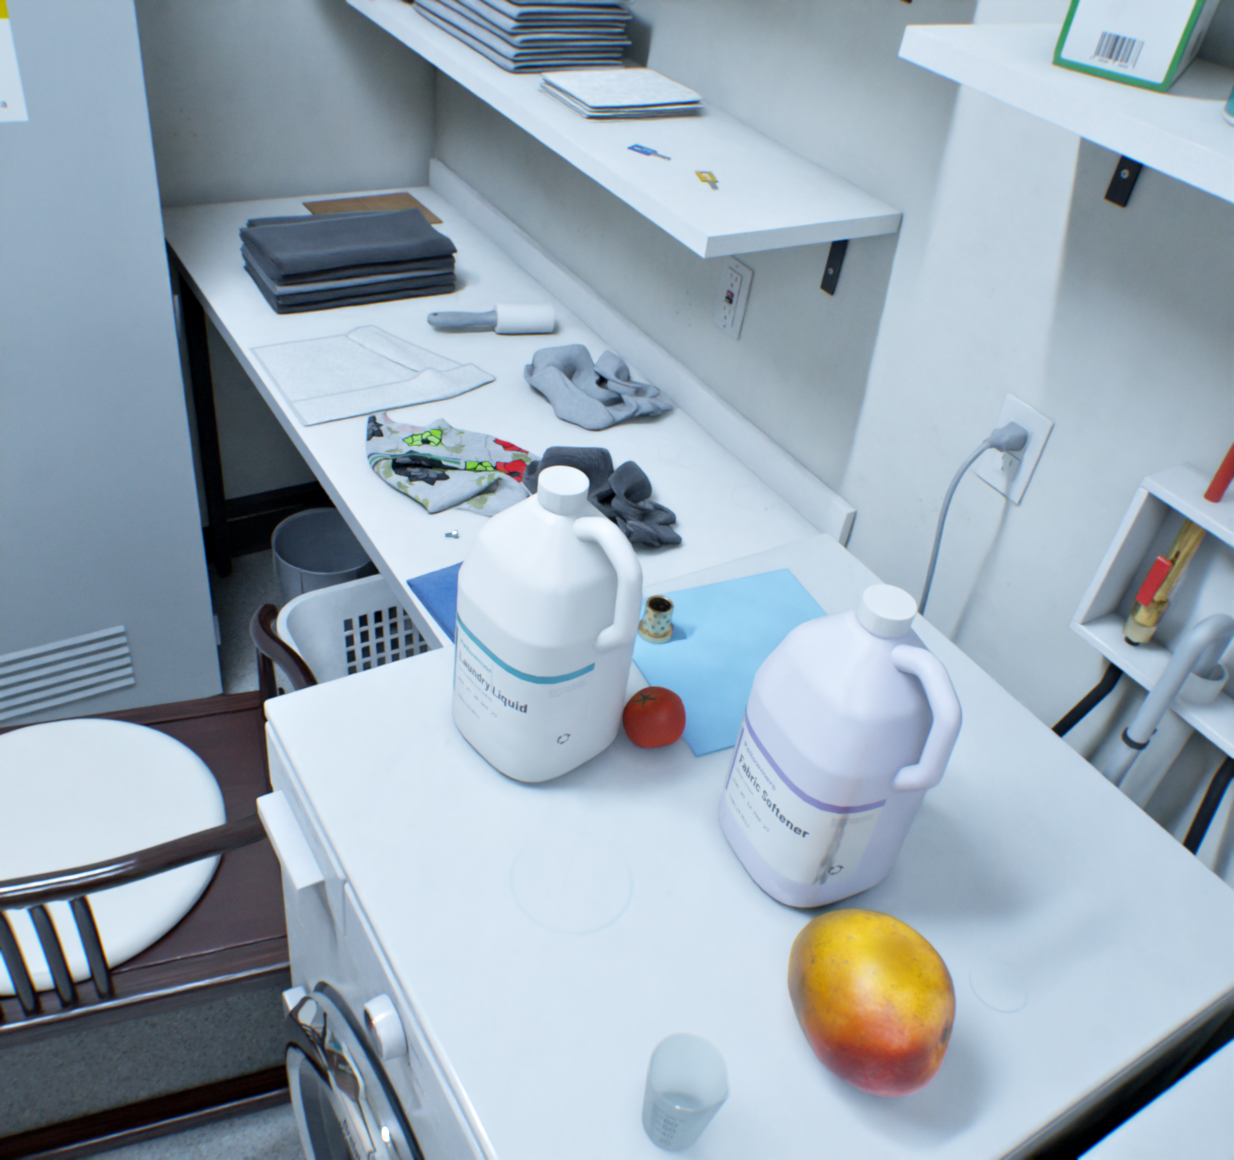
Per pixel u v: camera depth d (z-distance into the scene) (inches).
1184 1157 34.21
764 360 65.70
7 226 64.72
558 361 71.59
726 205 51.56
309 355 71.89
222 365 97.86
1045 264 48.09
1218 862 48.11
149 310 72.04
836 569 55.43
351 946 40.47
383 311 78.04
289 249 75.13
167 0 79.11
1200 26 35.69
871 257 56.53
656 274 72.87
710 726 45.65
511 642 37.93
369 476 62.48
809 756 35.07
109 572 81.96
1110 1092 38.38
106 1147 66.00
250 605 105.01
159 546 82.91
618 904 38.61
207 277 78.54
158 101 82.66
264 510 105.25
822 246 59.30
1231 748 43.14
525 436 67.84
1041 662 53.65
